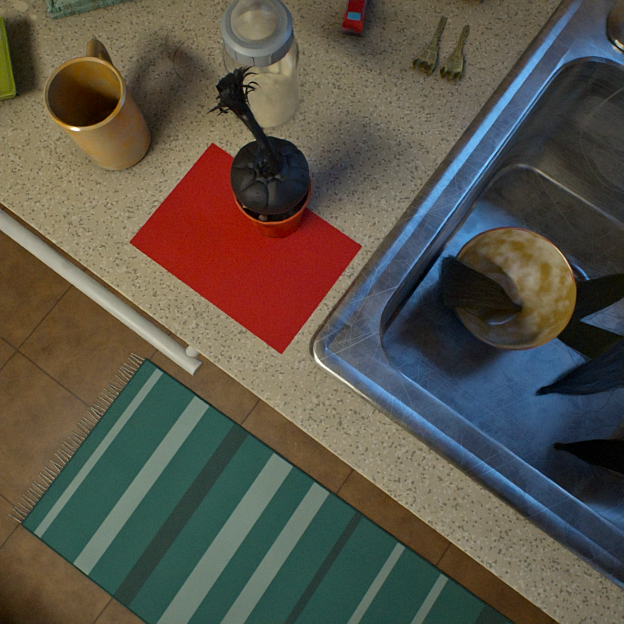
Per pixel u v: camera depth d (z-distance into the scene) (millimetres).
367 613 1257
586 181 655
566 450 610
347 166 487
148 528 1288
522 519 432
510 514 433
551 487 435
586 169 639
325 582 1268
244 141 491
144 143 474
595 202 675
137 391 1348
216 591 1263
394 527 1297
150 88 501
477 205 683
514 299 654
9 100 497
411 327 653
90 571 1269
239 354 455
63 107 442
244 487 1307
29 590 1265
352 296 461
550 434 631
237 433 1330
